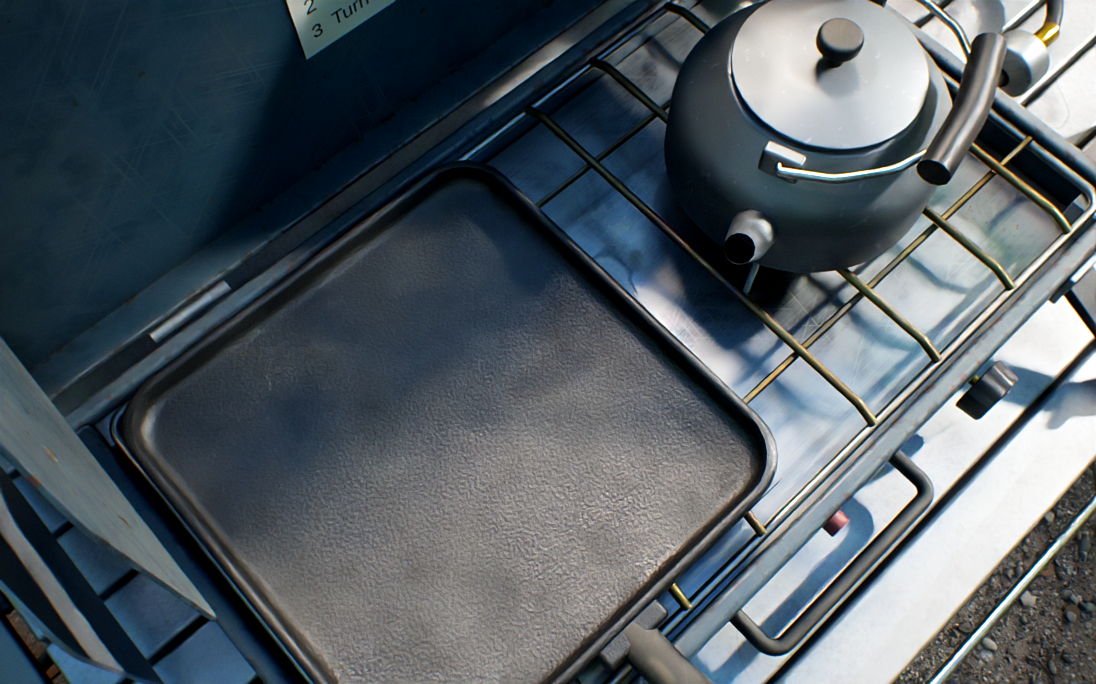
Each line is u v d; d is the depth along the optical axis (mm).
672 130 593
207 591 532
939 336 637
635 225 664
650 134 693
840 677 607
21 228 502
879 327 639
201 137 544
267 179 603
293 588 519
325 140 616
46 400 498
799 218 556
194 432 551
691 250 611
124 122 502
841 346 633
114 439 566
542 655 509
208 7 492
